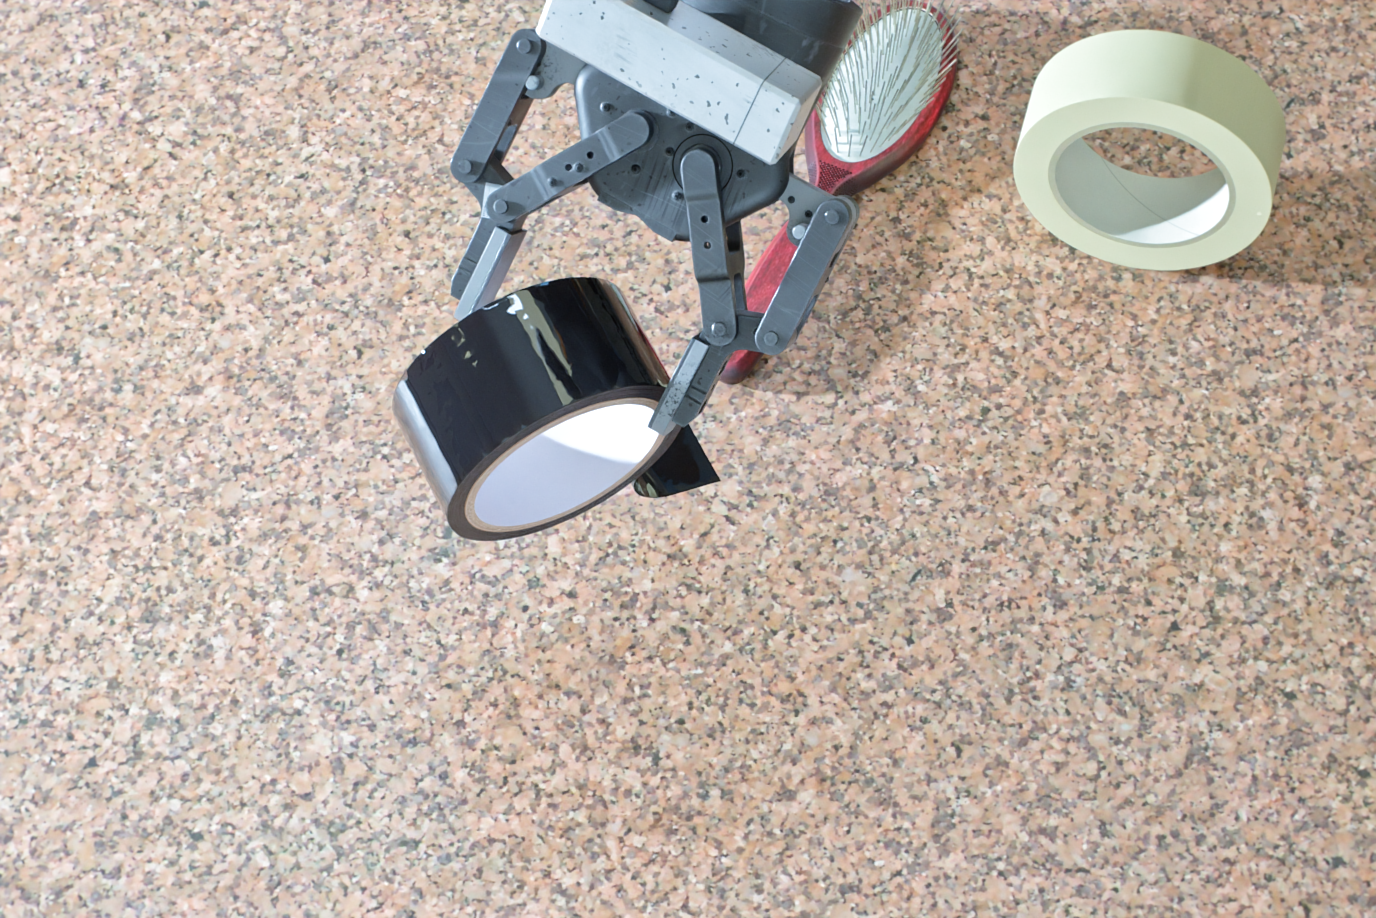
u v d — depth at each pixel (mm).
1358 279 1217
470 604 1119
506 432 945
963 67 1275
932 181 1239
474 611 1117
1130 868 1066
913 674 1107
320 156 1237
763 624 1118
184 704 1092
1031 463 1162
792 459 1160
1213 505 1153
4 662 1099
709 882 1058
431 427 966
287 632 1110
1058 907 1056
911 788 1081
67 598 1115
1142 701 1104
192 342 1182
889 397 1177
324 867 1057
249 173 1231
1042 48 1282
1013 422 1172
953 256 1218
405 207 1224
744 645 1112
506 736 1088
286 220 1218
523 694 1098
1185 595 1130
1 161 1231
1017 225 1228
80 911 1045
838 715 1097
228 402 1167
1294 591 1132
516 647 1109
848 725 1095
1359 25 1294
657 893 1055
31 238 1209
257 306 1193
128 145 1237
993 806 1078
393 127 1247
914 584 1129
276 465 1151
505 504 1015
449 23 1280
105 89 1254
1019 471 1160
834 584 1128
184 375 1173
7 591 1116
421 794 1074
